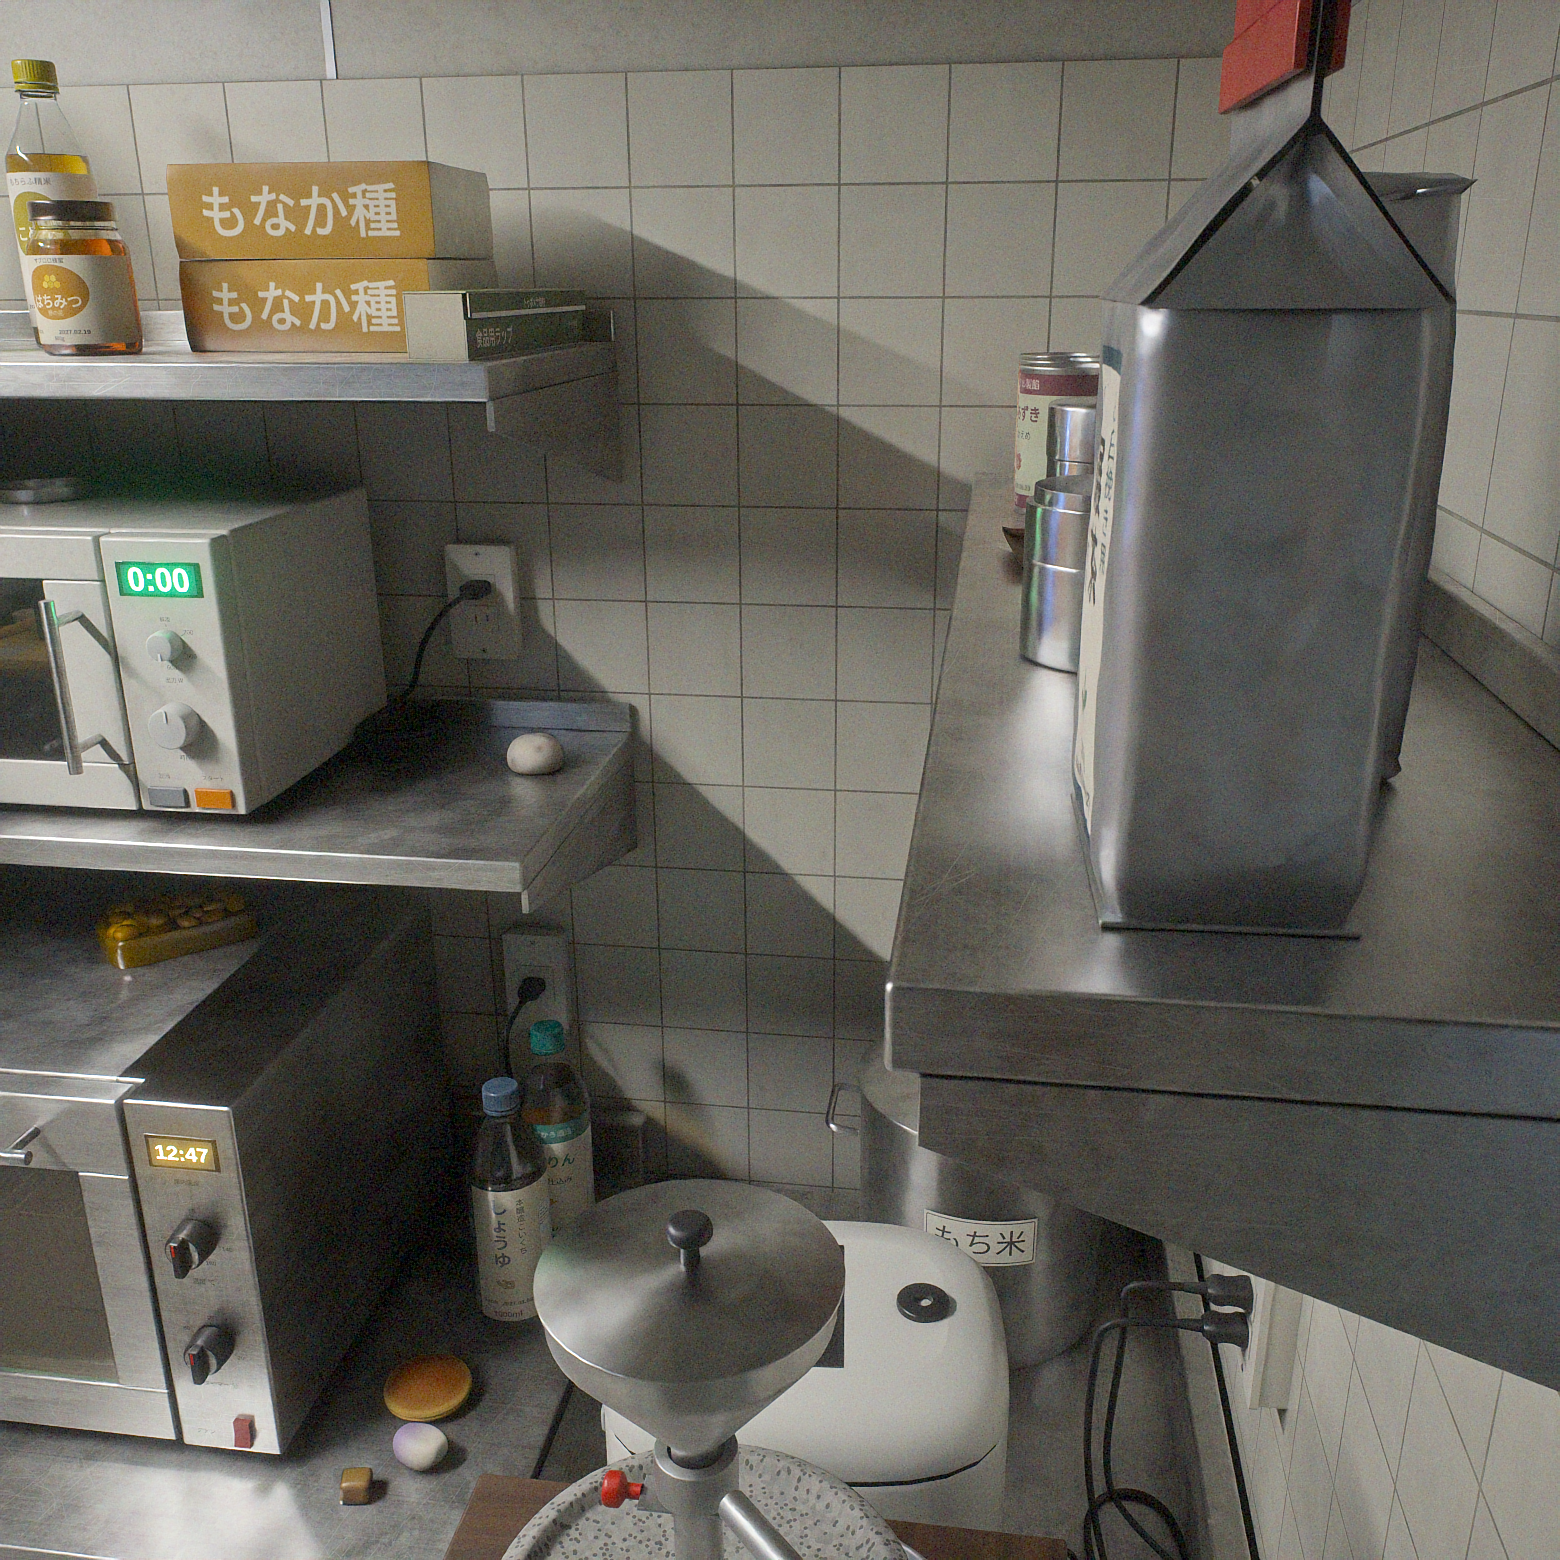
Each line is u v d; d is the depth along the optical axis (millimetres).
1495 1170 378
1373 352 358
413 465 1492
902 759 1520
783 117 1332
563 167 1374
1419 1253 390
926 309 1369
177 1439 1342
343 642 1435
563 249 1399
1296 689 388
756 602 1487
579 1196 1561
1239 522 376
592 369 1342
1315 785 395
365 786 1381
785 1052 1657
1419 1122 377
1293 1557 1004
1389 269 352
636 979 1654
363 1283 1453
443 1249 1590
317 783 1390
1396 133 897
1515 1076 369
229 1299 1243
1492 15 725
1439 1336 397
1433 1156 380
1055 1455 1319
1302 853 402
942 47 1298
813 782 1543
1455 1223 385
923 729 1506
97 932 1449
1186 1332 1341
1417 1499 741
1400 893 441
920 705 1498
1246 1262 398
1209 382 364
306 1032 1305
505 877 1205
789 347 1399
